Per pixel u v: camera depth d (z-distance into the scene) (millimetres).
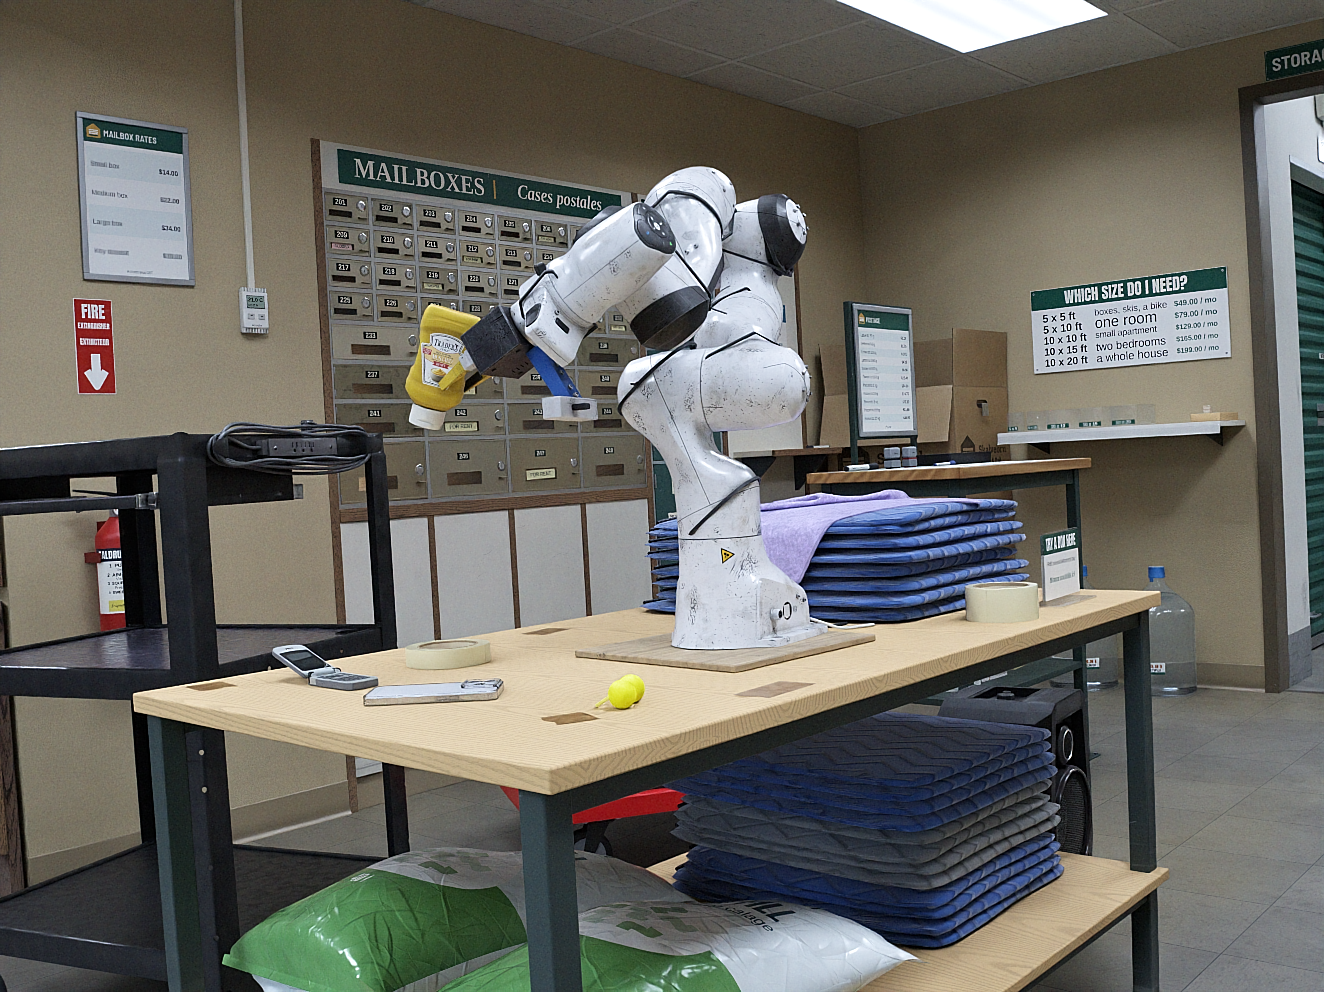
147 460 2081
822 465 5563
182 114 3406
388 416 3888
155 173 3343
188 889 1584
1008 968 1740
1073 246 5185
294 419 3648
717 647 1646
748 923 1479
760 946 1444
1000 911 1935
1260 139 4728
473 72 4162
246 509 3529
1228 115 4747
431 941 1541
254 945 1604
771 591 1684
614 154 4645
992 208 5413
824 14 4294
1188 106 4844
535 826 1111
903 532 1896
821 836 1940
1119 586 5136
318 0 3728
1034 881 2034
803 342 5480
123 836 3240
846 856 1898
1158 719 4425
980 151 5434
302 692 1537
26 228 3096
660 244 1454
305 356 3679
